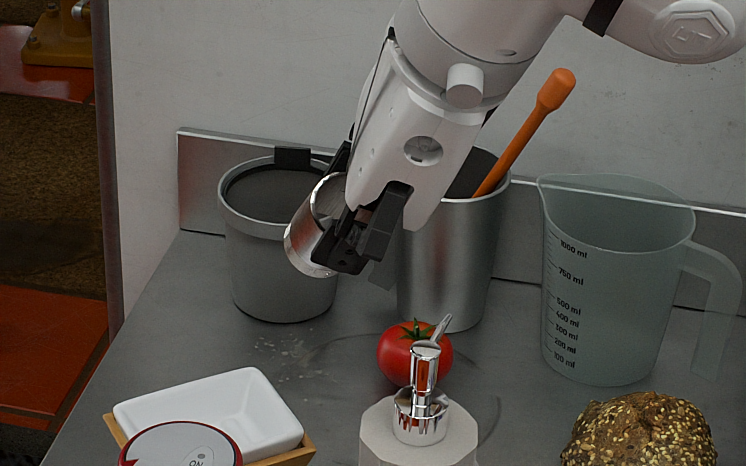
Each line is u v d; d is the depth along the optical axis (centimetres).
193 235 138.9
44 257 286.1
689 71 122.7
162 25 130.3
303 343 126.5
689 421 114.6
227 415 114.8
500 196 122.4
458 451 94.7
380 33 126.5
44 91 339.0
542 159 129.7
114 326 159.4
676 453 112.0
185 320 128.4
